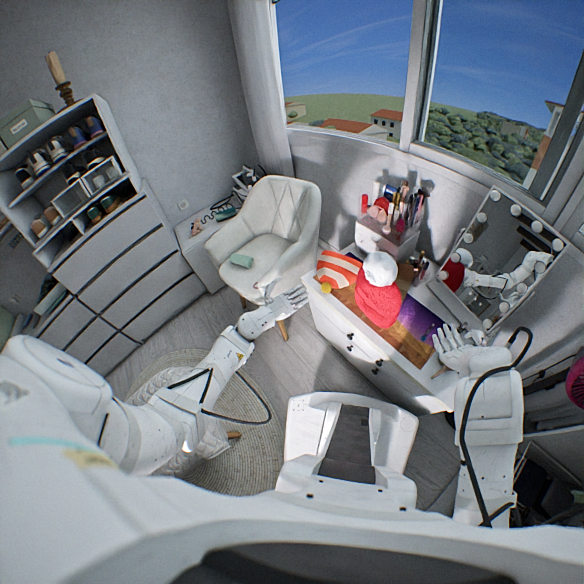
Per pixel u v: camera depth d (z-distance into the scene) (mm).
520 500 411
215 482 760
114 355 1014
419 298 876
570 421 613
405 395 871
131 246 882
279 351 1291
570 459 399
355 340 914
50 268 443
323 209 1501
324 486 170
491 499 139
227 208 1456
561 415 661
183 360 1199
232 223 1088
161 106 727
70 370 63
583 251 431
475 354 314
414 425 713
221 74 844
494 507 131
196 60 651
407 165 806
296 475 203
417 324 802
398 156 801
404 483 215
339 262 911
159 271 1098
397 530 66
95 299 763
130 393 984
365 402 827
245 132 1327
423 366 701
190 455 540
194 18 406
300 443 675
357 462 370
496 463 165
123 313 982
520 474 488
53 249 491
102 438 69
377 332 785
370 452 423
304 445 671
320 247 1856
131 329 1083
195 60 647
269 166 1505
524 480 461
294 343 1326
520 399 185
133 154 792
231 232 1097
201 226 1330
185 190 1281
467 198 700
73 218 485
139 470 103
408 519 83
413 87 538
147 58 428
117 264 820
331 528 67
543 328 695
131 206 764
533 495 407
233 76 911
